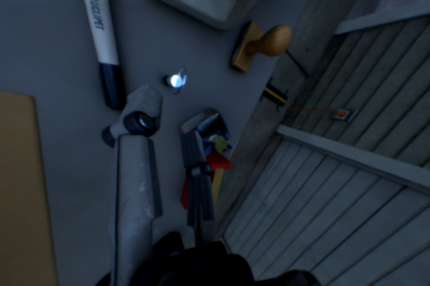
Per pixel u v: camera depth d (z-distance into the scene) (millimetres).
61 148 150
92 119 151
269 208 1823
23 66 111
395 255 990
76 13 111
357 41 1172
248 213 2087
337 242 1246
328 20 1188
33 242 186
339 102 1210
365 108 1070
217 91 210
